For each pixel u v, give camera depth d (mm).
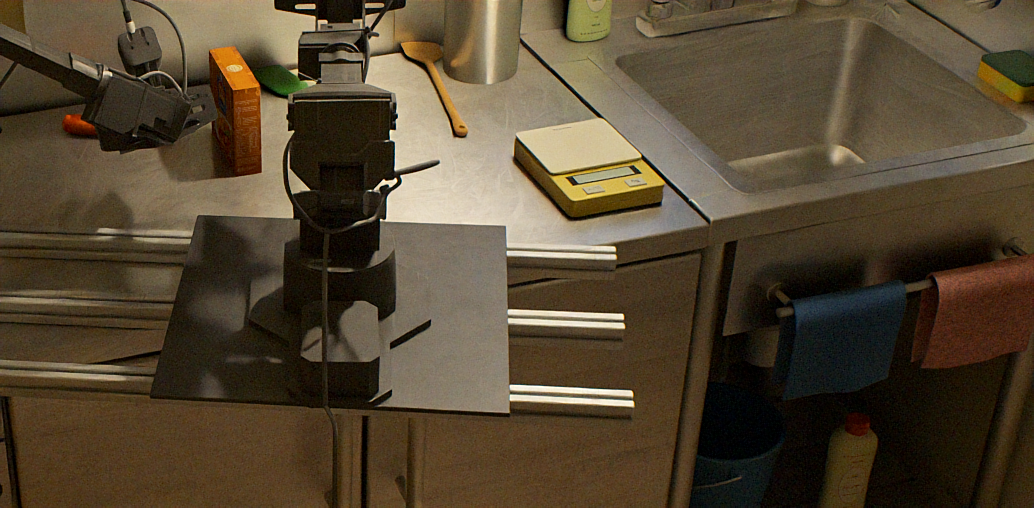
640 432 2307
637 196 2183
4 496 2109
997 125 2374
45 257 2169
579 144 2268
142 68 2101
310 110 1602
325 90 1643
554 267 2064
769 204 2182
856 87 2670
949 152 2262
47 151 2409
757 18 2625
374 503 2258
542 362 2201
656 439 2321
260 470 2181
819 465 2806
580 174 2214
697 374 2329
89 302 2025
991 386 2635
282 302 1975
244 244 2102
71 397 1914
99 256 2155
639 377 2255
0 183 2340
